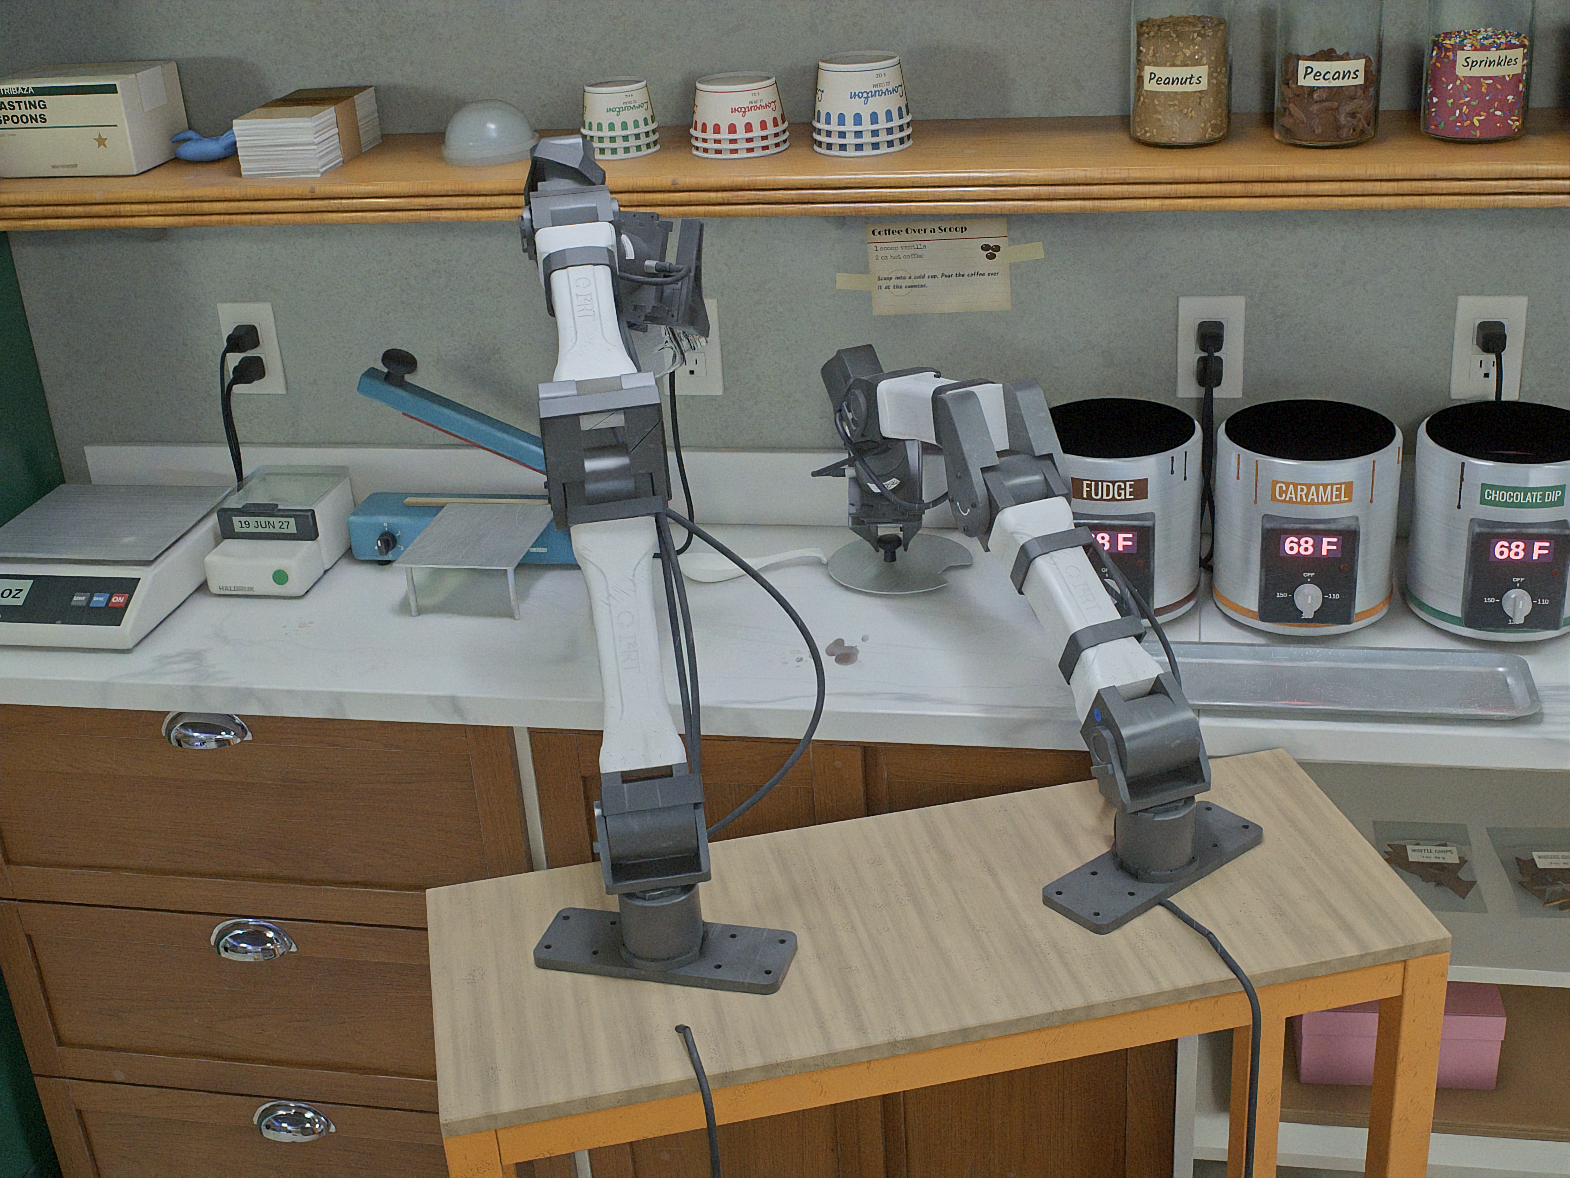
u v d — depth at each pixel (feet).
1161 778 5.036
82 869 6.948
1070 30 6.344
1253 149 5.838
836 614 6.533
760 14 6.524
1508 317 6.441
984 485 5.346
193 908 6.911
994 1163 6.894
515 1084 4.473
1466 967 6.073
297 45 6.897
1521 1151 6.448
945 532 7.105
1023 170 5.774
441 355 7.315
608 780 4.712
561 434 4.771
